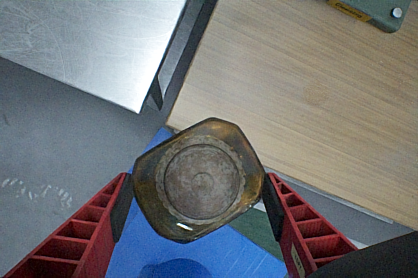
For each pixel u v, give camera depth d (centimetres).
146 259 61.1
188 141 14.5
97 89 43.4
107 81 43.5
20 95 122.2
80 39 42.8
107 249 11.6
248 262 63.8
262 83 46.3
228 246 63.1
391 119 49.2
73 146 125.6
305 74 47.1
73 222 11.1
